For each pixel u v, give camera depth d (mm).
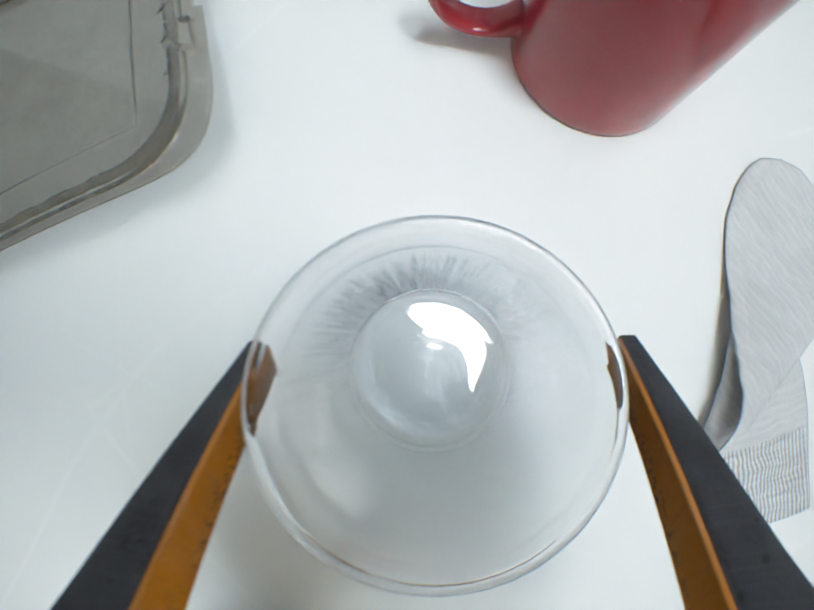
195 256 179
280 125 181
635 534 165
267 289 177
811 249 165
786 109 172
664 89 131
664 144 173
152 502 66
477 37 179
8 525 177
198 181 181
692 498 59
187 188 181
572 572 165
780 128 171
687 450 66
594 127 167
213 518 75
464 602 166
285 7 185
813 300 159
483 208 175
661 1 92
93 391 178
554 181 175
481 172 176
